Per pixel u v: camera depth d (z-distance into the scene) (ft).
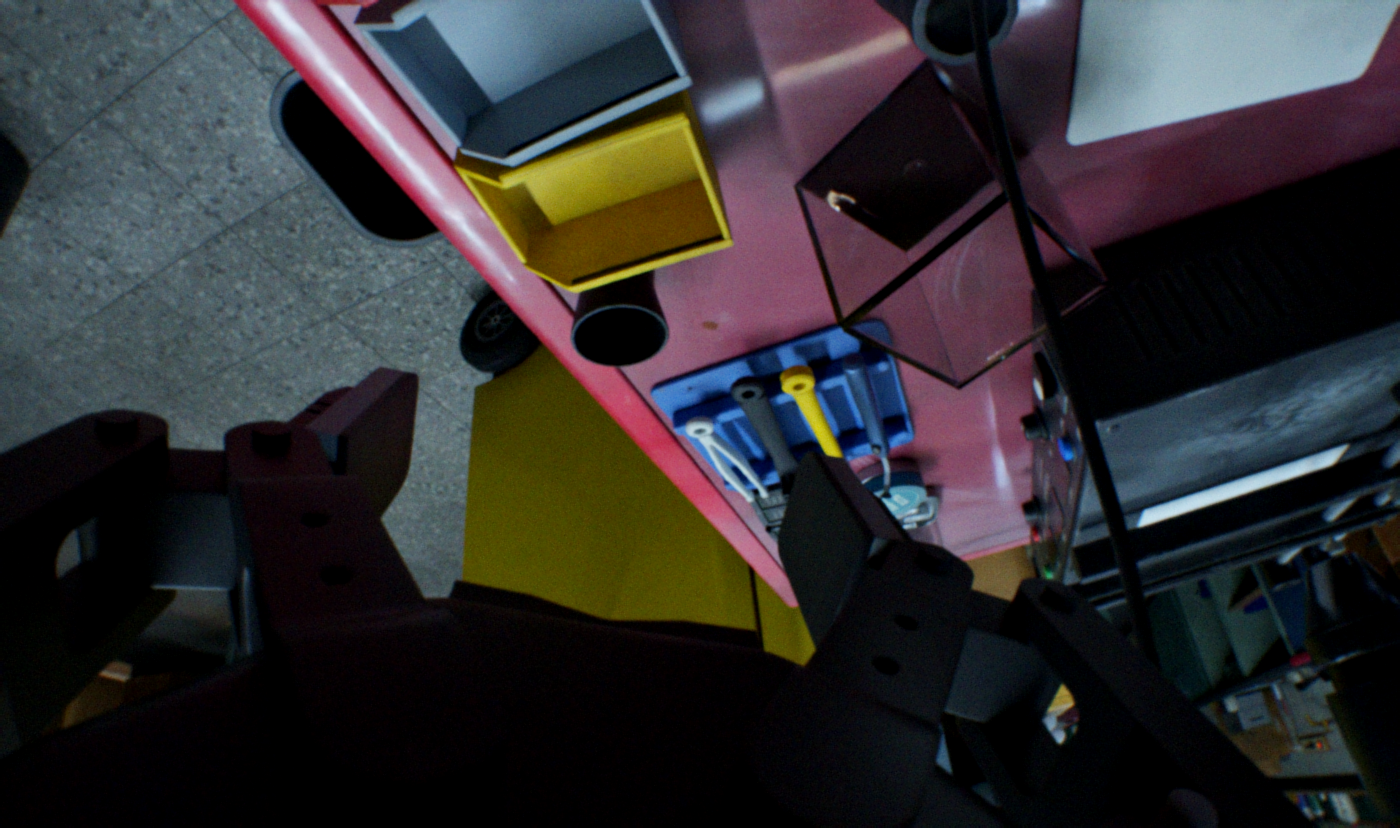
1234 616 11.138
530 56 0.735
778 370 1.288
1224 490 1.284
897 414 1.460
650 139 0.850
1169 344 0.955
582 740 0.165
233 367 5.061
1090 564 1.277
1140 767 0.204
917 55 0.779
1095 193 0.983
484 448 4.187
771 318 1.183
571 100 0.709
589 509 3.648
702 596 3.092
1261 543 1.383
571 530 3.636
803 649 2.770
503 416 4.238
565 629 0.208
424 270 4.499
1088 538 1.402
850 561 0.337
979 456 1.700
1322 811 11.188
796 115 0.847
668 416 1.383
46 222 3.655
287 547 0.176
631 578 3.287
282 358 5.050
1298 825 0.169
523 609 0.218
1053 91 0.826
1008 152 0.511
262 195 3.792
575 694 0.181
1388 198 0.878
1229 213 1.030
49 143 3.233
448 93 0.760
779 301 1.149
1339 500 1.114
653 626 0.226
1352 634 1.067
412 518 7.501
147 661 11.972
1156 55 0.769
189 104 3.220
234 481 0.230
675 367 1.273
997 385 1.427
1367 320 0.828
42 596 0.187
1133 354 0.977
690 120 0.721
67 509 0.195
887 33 0.753
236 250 4.107
